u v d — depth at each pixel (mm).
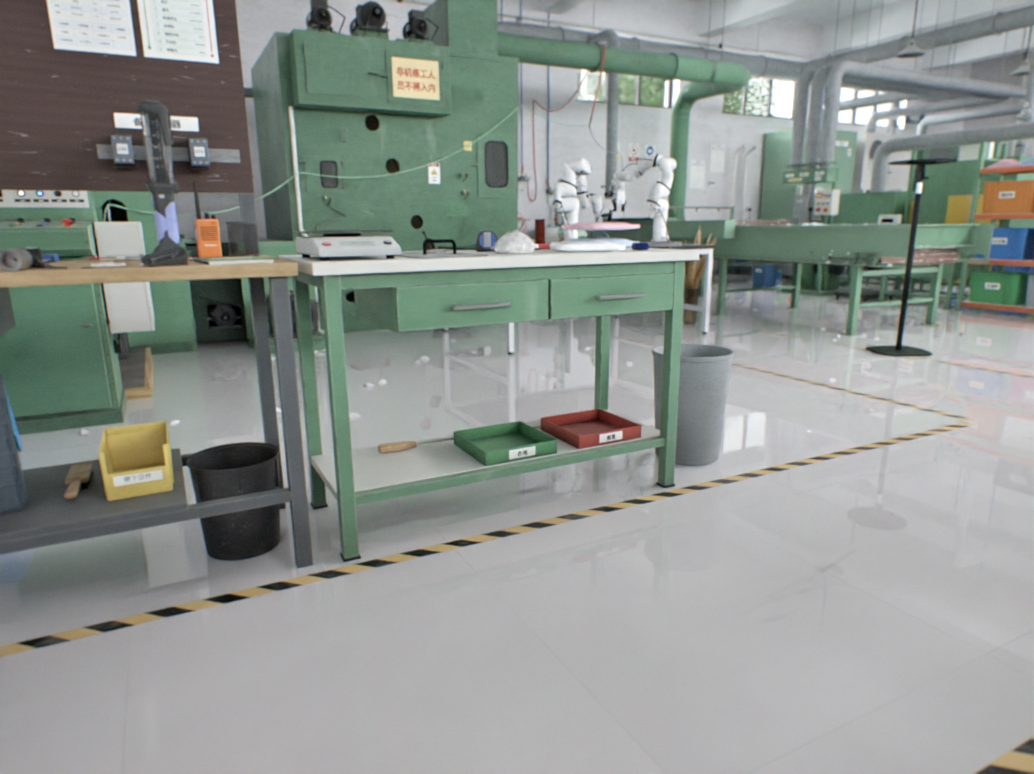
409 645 1478
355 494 1843
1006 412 3223
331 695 1322
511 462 2079
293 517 1777
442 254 1893
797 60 11212
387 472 2001
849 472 2472
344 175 5523
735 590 1687
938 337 5302
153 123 1467
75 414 3104
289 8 7640
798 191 10745
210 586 1727
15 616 1601
